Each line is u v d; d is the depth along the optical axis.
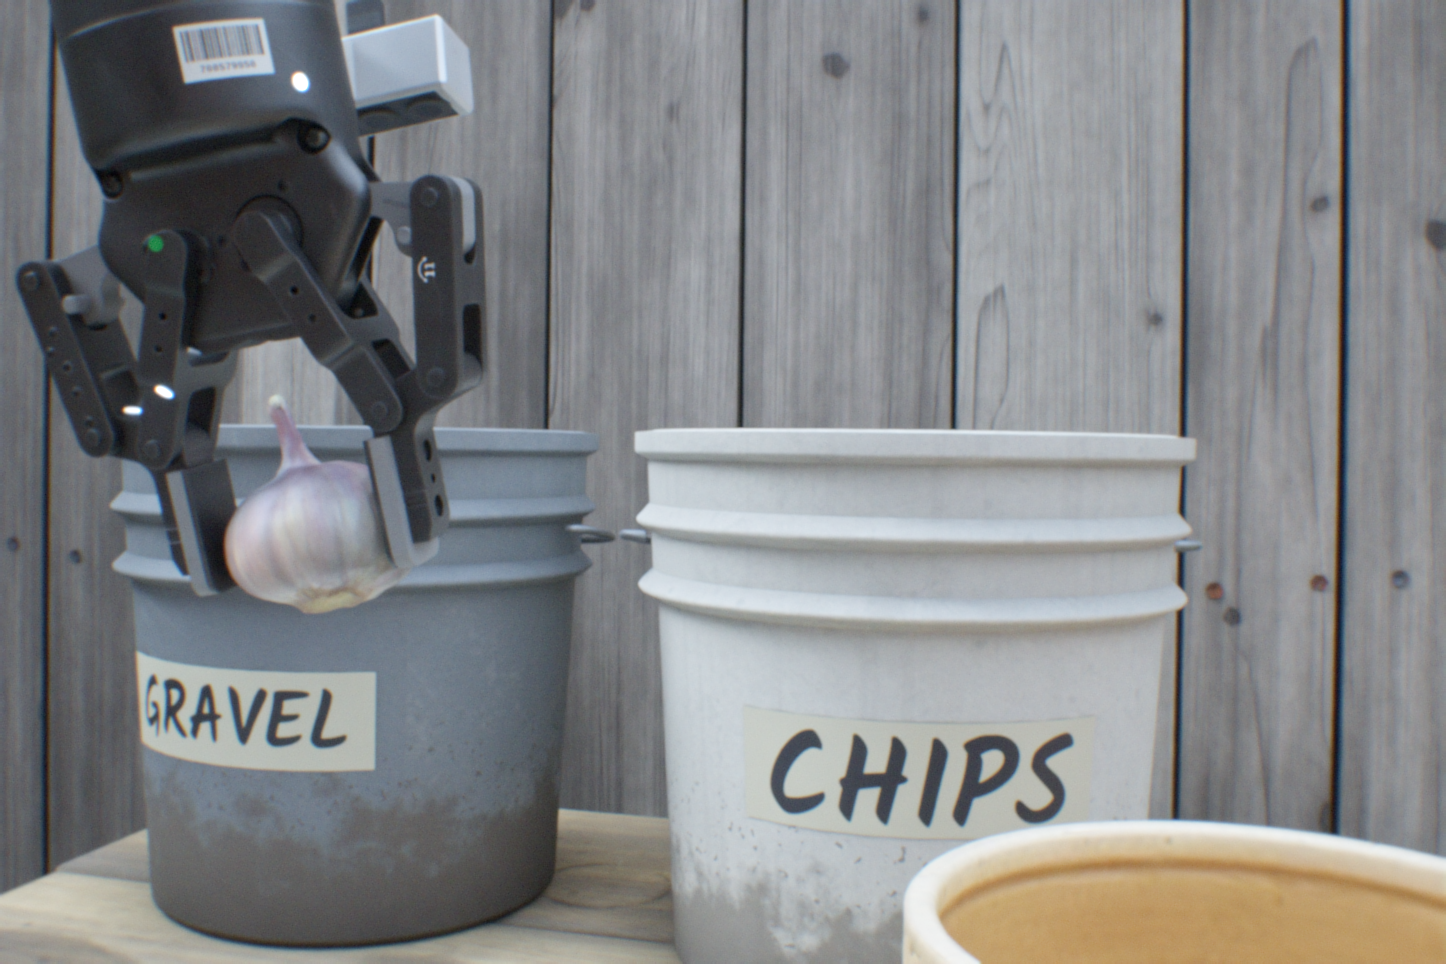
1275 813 0.810
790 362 0.886
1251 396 0.813
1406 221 0.790
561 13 0.924
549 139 0.928
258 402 0.987
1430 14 0.786
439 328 0.356
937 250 0.860
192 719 0.613
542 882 0.685
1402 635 0.792
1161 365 0.826
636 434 0.605
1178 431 0.824
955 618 0.495
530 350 0.931
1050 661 0.511
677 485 0.562
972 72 0.853
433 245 0.352
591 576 0.921
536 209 0.930
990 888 0.345
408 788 0.613
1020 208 0.846
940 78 0.859
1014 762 0.509
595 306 0.919
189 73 0.333
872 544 0.499
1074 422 0.839
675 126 0.904
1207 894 0.361
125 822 1.018
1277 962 0.355
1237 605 0.816
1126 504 0.522
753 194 0.893
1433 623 0.788
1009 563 0.502
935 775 0.507
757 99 0.892
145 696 0.643
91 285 0.382
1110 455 0.507
